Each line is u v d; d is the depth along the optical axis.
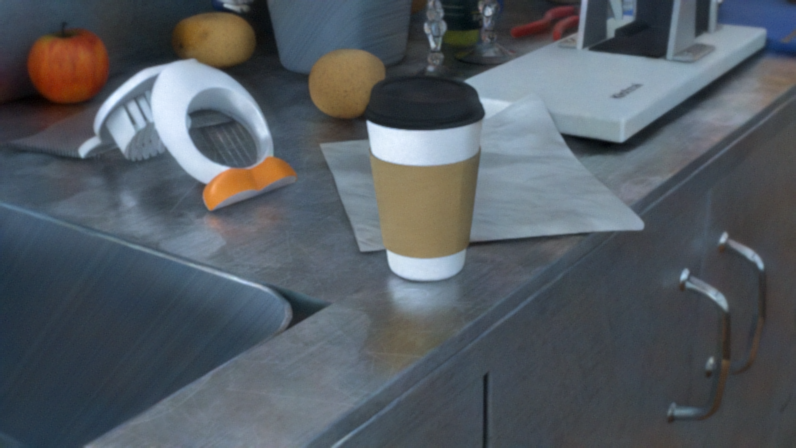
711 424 1.022
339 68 0.860
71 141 0.842
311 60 1.032
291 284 0.587
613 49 1.001
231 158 0.803
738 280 0.996
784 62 1.061
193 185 0.747
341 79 0.856
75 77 0.944
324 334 0.531
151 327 0.657
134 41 1.080
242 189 0.698
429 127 0.539
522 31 1.198
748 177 0.952
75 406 0.734
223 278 0.604
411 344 0.519
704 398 0.982
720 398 0.865
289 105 0.944
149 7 1.087
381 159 0.560
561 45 1.024
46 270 0.710
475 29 1.145
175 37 1.070
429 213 0.562
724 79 1.001
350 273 0.600
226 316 0.612
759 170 0.978
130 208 0.706
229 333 0.614
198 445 0.440
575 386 0.708
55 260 0.701
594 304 0.706
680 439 0.943
